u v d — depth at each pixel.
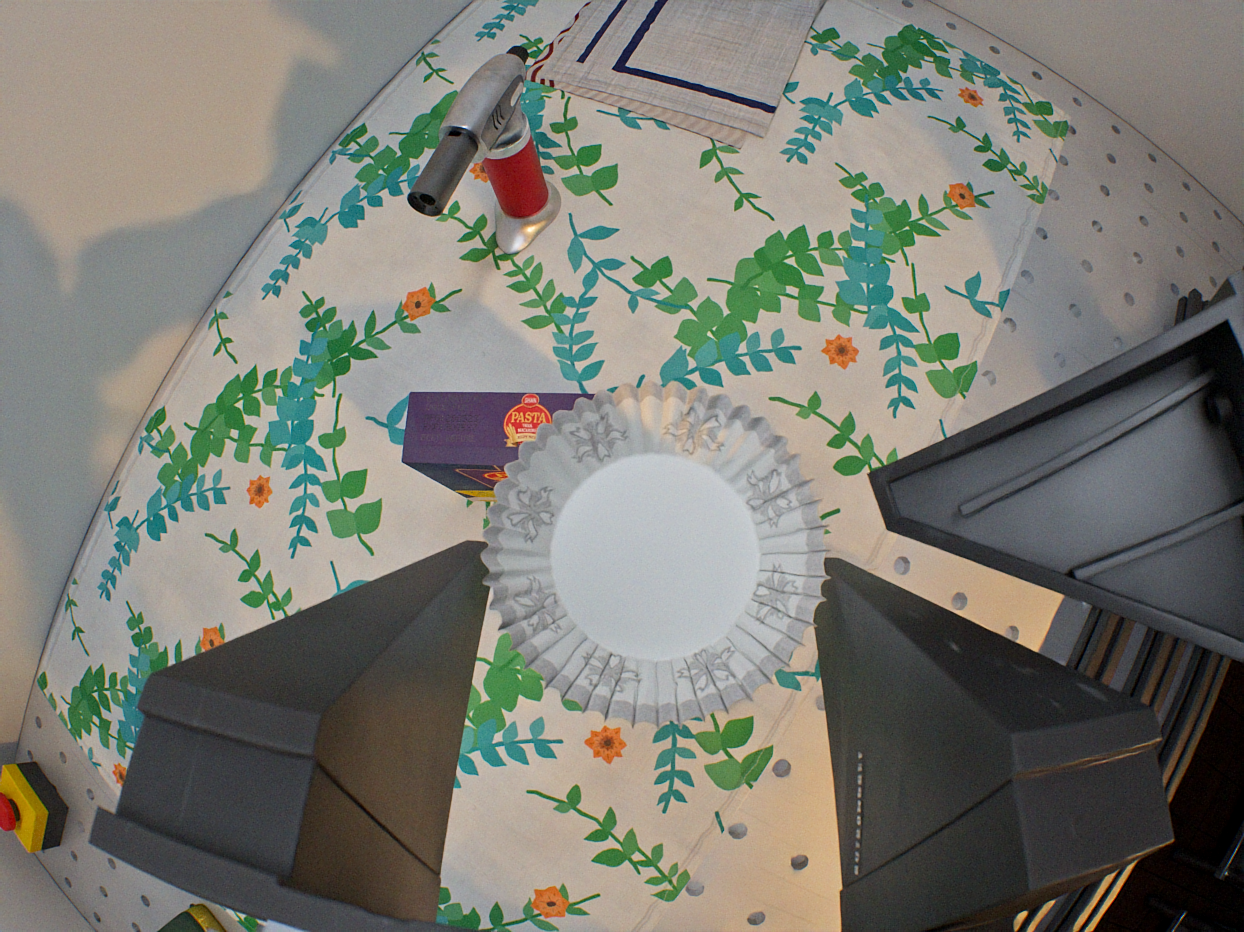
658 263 0.484
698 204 0.493
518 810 0.409
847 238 0.479
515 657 0.432
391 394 0.477
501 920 0.391
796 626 0.140
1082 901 0.335
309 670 0.073
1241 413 0.075
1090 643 0.382
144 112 0.336
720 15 0.534
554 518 0.164
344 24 0.452
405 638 0.092
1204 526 0.082
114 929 0.388
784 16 0.530
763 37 0.524
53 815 0.393
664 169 0.502
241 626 0.447
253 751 0.061
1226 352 0.075
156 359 0.478
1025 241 0.471
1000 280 0.465
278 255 0.513
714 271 0.480
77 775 0.426
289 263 0.510
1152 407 0.089
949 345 0.457
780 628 0.145
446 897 0.396
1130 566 0.093
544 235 0.496
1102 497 0.097
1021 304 0.461
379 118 0.537
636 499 0.165
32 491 0.393
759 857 0.392
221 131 0.414
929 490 0.115
